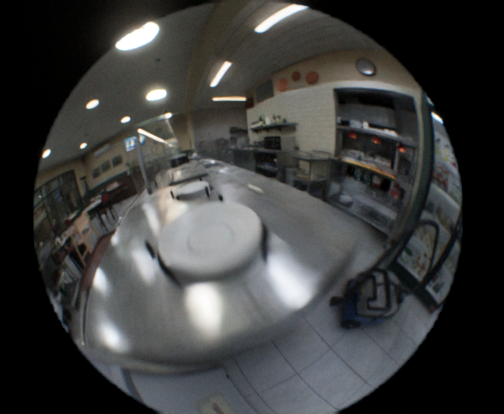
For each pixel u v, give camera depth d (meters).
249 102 2.999
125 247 0.283
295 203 0.429
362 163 1.362
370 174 2.567
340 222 0.316
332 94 1.164
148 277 0.207
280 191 0.526
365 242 1.281
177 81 1.577
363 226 0.286
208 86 2.283
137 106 1.860
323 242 0.264
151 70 0.805
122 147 3.302
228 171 0.924
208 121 4.655
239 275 0.244
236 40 0.664
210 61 1.172
